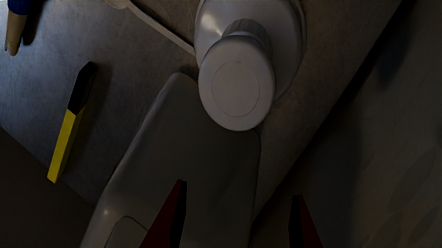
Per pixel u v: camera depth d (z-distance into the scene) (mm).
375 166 345
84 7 455
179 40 442
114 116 502
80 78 458
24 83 511
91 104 502
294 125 461
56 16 466
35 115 527
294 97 449
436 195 247
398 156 316
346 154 413
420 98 320
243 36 298
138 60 468
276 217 521
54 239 621
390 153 330
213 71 302
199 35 375
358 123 419
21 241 580
